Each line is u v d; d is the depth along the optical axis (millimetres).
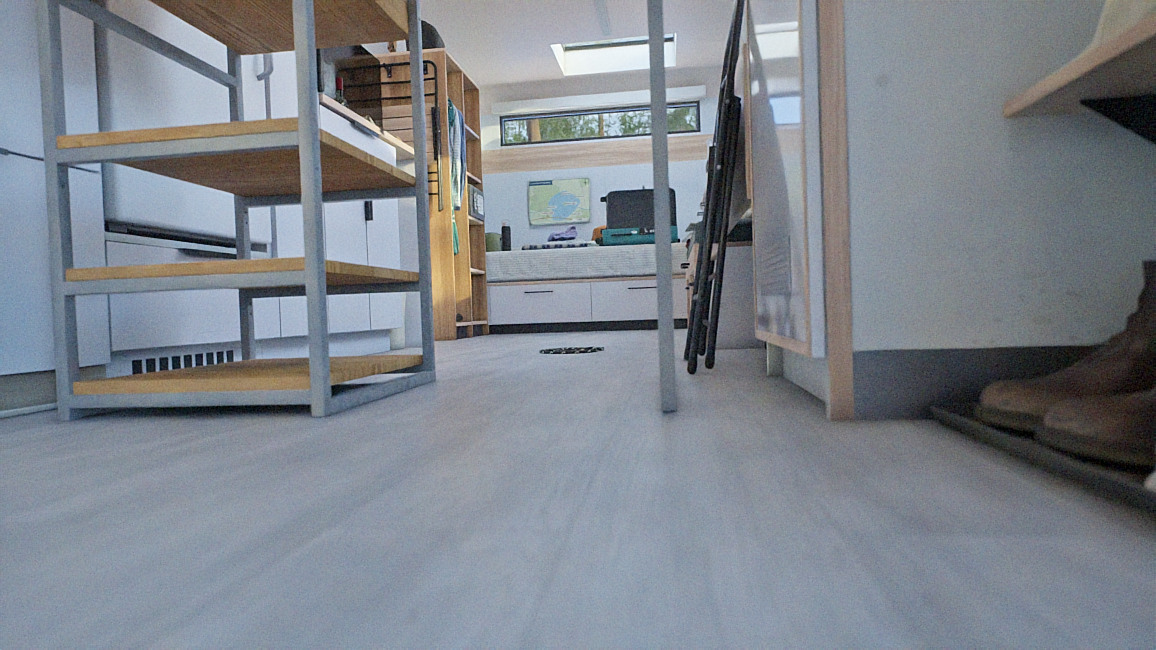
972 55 802
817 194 834
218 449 792
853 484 545
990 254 806
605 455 685
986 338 809
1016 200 800
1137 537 406
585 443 750
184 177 1315
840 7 819
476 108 4413
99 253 1340
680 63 5333
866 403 829
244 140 1026
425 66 3755
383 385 1235
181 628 330
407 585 373
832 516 466
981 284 808
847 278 827
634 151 5708
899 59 814
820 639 297
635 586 361
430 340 1492
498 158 5880
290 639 315
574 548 422
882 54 817
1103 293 789
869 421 822
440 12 4280
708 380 1329
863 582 356
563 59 5481
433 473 634
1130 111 703
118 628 333
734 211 1688
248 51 1534
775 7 1022
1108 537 408
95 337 1325
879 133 820
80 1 1127
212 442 839
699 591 352
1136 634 292
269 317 1901
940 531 429
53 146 1071
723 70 1790
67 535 485
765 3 1118
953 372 813
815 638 298
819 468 601
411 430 875
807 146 834
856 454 650
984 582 350
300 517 508
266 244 1933
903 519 454
